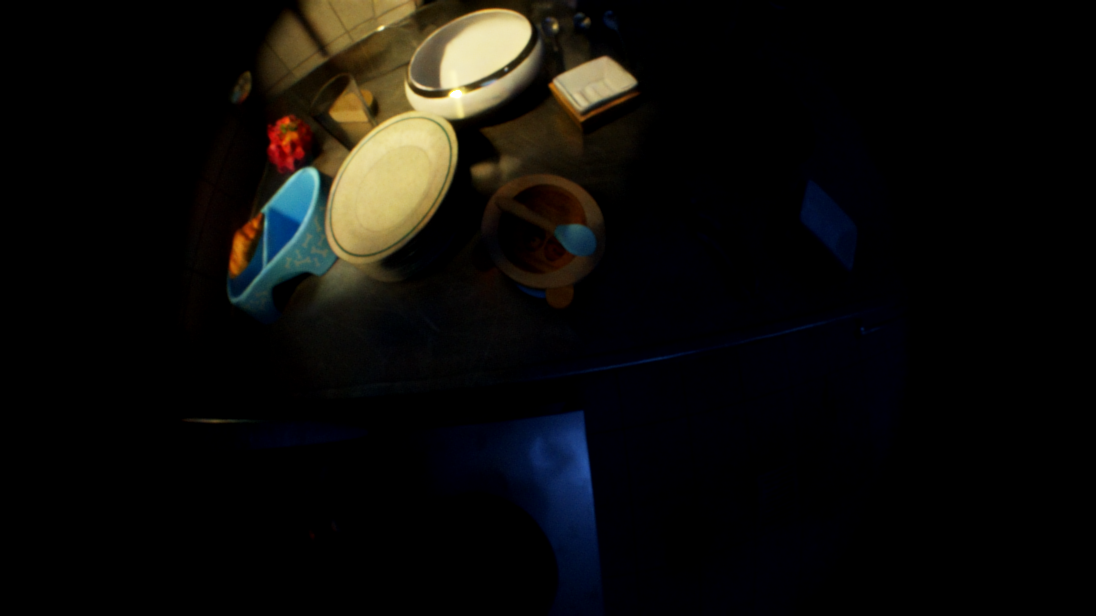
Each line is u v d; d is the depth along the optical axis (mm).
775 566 883
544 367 324
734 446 1041
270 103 444
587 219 305
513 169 396
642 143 381
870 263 298
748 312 315
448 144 325
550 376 322
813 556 850
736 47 417
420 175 336
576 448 398
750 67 359
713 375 1116
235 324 425
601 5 446
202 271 360
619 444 1110
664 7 440
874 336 1009
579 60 437
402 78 493
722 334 307
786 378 1062
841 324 1060
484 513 353
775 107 370
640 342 325
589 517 375
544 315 345
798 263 317
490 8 434
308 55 408
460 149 332
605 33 451
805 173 343
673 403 1116
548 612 333
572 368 320
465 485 404
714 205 349
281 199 377
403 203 330
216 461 342
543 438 406
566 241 293
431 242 332
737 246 324
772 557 897
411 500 407
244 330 416
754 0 313
